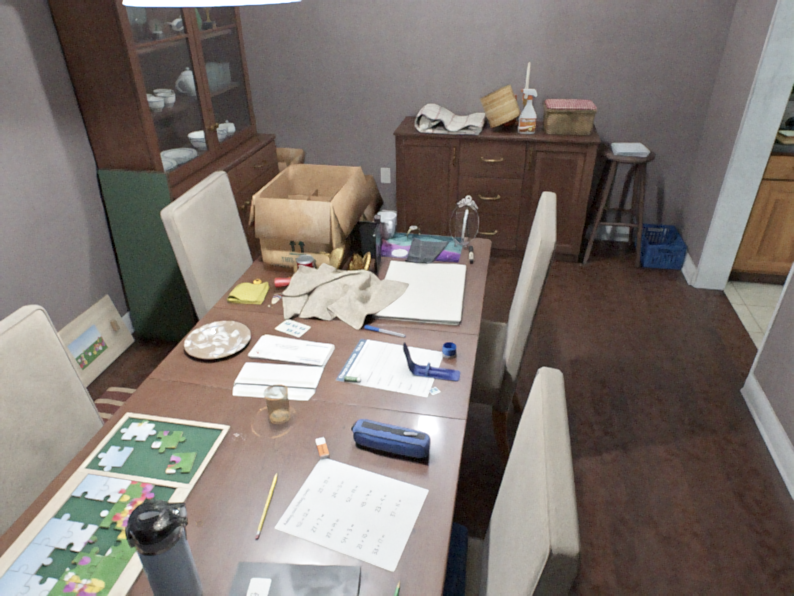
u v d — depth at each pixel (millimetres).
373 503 1252
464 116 3898
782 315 2423
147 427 1455
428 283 2074
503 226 3817
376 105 4038
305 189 2456
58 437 1455
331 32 3845
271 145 3748
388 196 4382
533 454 1023
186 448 1396
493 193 3712
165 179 2691
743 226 3302
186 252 2033
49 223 2578
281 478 1318
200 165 3129
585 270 3769
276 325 1880
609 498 2170
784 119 3292
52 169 2566
